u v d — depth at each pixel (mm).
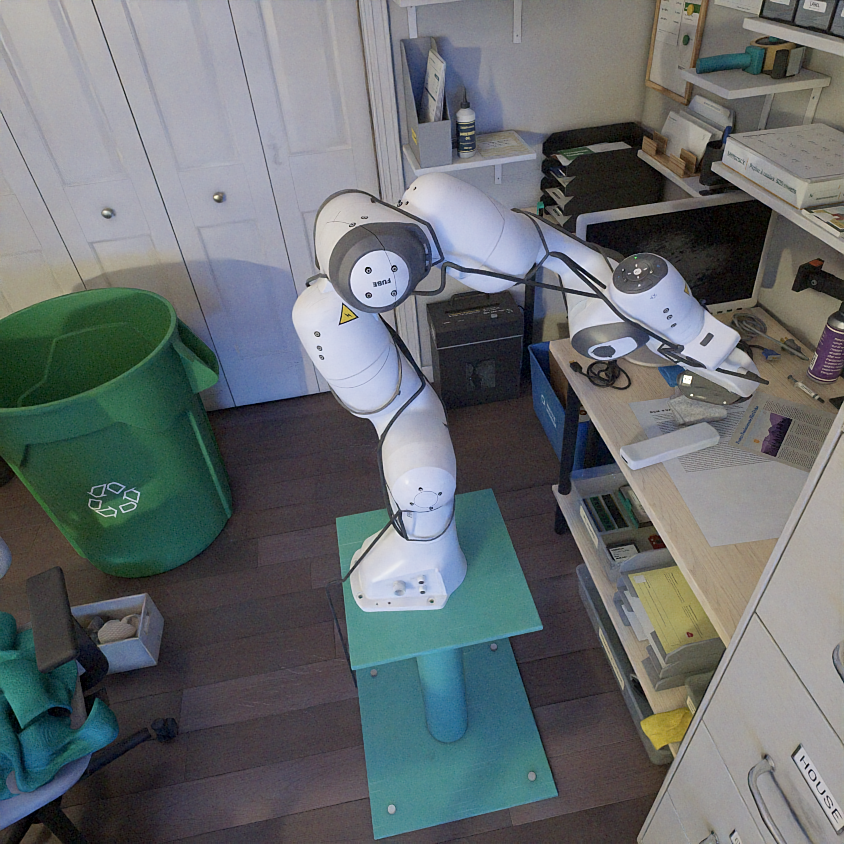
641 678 1504
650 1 1977
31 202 2069
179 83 1927
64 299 1990
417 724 1646
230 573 2078
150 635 1832
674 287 839
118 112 1947
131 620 1909
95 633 1853
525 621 1097
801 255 1552
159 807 1553
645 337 899
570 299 958
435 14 1899
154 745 1669
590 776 1531
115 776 1617
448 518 1054
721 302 1541
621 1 1963
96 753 1665
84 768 1210
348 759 1605
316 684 1763
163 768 1623
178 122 1994
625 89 2136
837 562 622
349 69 1980
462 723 1574
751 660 811
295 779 1578
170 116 1981
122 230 2176
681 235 1420
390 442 925
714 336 897
